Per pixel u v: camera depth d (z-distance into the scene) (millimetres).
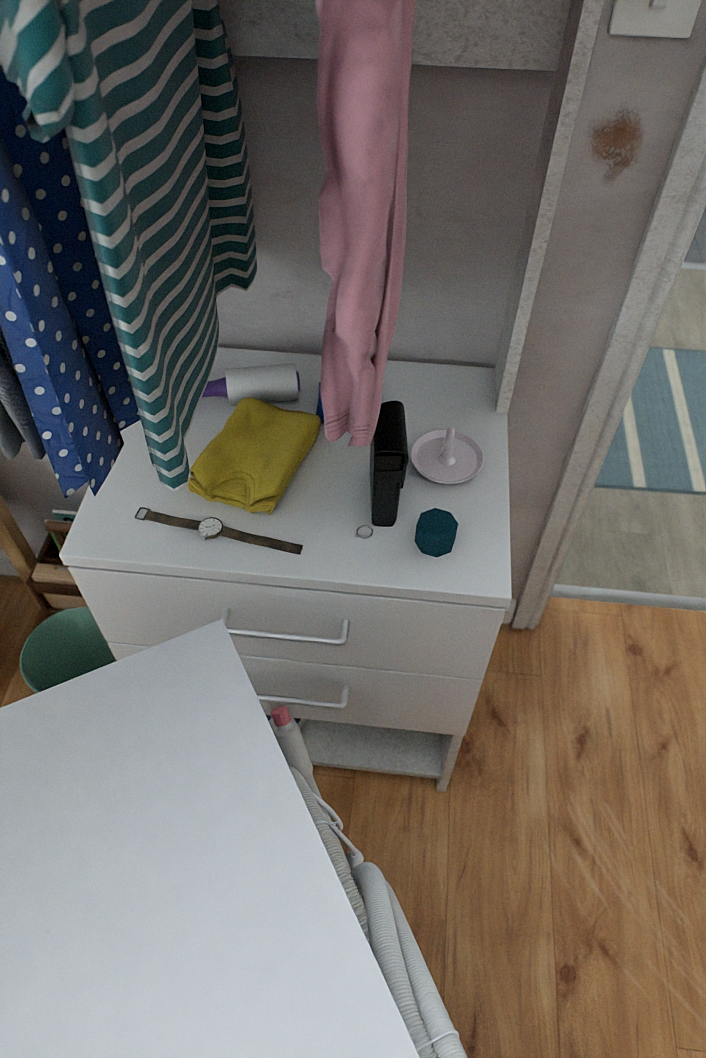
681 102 845
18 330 600
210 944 566
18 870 598
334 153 454
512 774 1534
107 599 1005
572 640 1724
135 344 595
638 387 2249
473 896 1393
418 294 1081
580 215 961
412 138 908
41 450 716
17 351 613
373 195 452
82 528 954
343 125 429
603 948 1342
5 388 645
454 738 1291
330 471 1016
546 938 1352
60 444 696
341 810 1488
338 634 1012
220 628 734
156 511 971
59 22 412
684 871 1422
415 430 1064
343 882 670
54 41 412
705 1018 1279
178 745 661
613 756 1558
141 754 656
